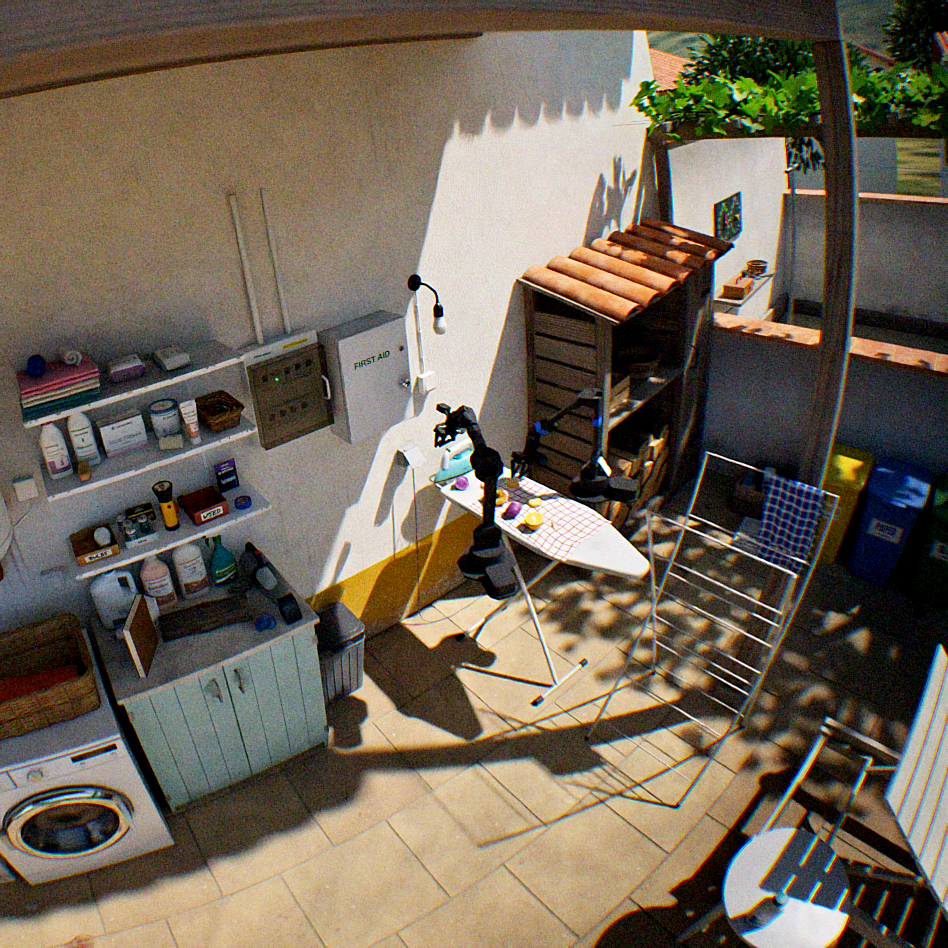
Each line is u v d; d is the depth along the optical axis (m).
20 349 1.874
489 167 2.443
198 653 1.760
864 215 3.113
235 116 2.027
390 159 2.256
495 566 1.721
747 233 3.618
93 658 1.822
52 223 1.866
